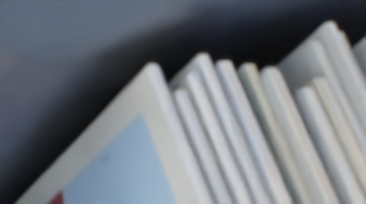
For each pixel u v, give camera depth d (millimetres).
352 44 147
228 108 102
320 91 108
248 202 97
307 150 103
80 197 115
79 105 128
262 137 102
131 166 105
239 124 102
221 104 102
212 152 100
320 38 114
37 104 122
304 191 101
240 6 117
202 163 98
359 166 105
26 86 116
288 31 132
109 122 108
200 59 104
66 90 121
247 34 127
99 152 110
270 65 142
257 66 140
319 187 101
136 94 103
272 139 104
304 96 107
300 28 132
